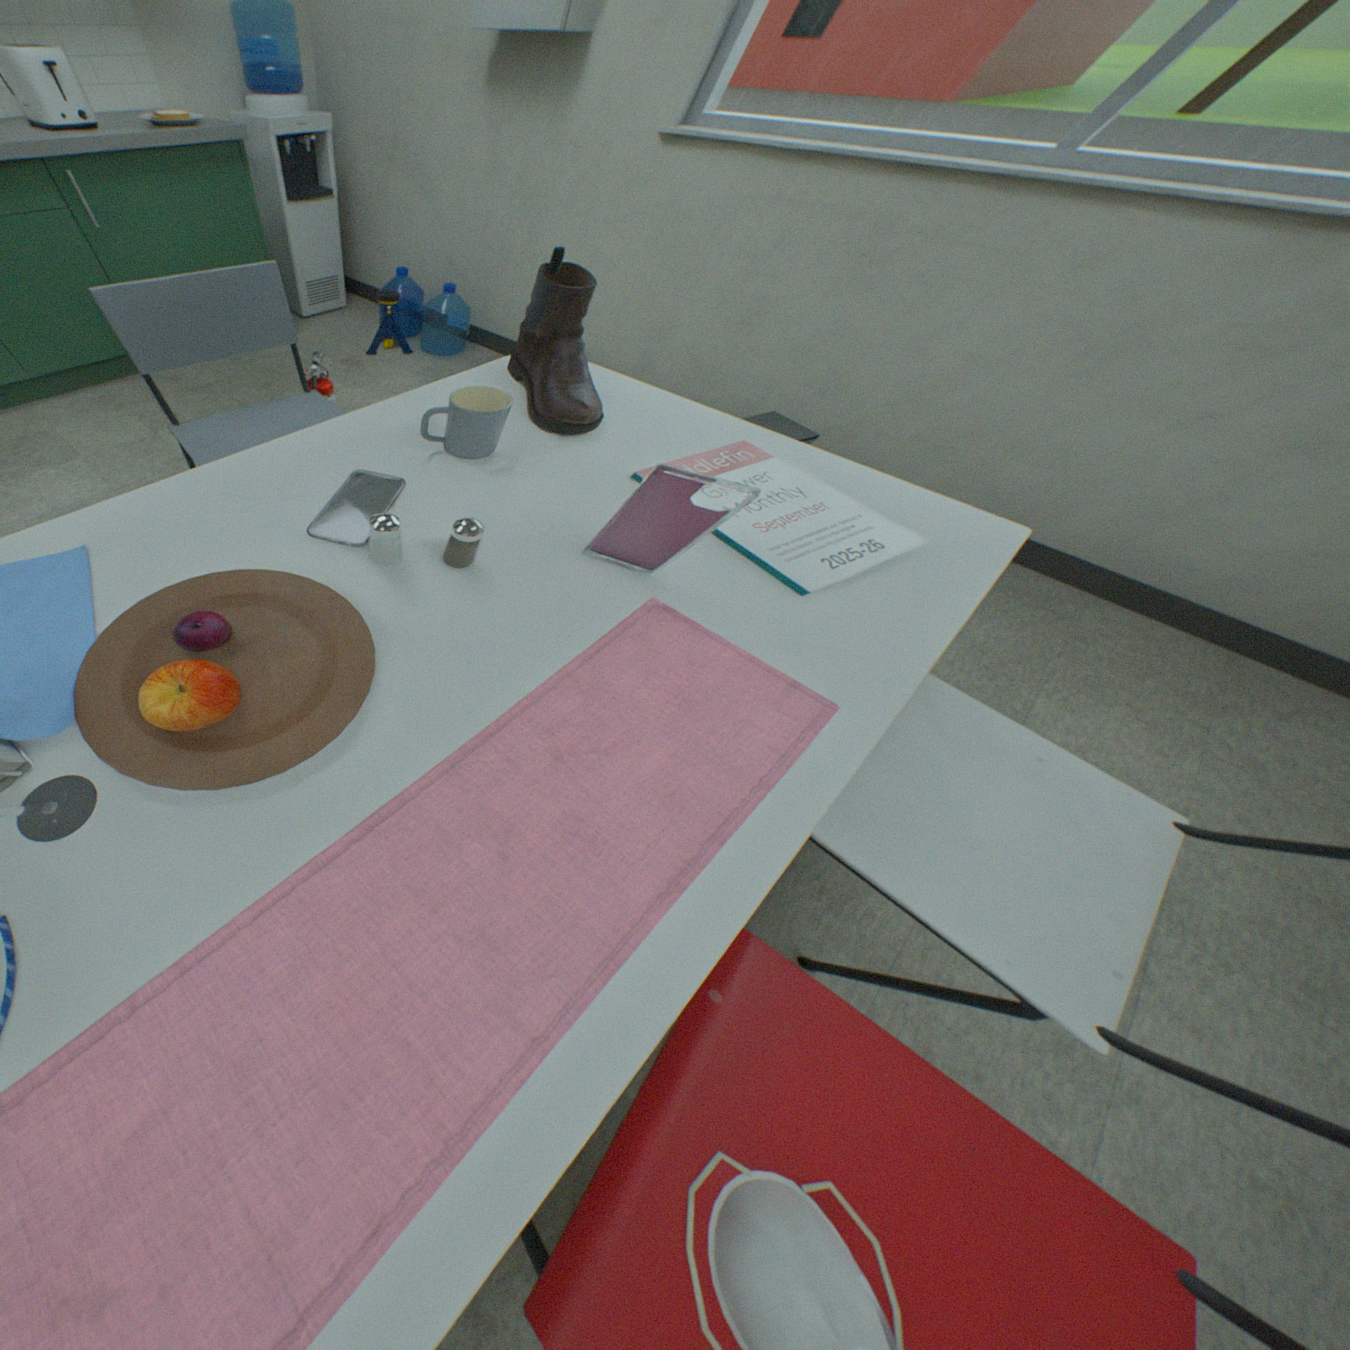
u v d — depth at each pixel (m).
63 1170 0.239
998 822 0.591
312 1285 0.218
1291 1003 0.784
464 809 0.351
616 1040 0.273
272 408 1.203
